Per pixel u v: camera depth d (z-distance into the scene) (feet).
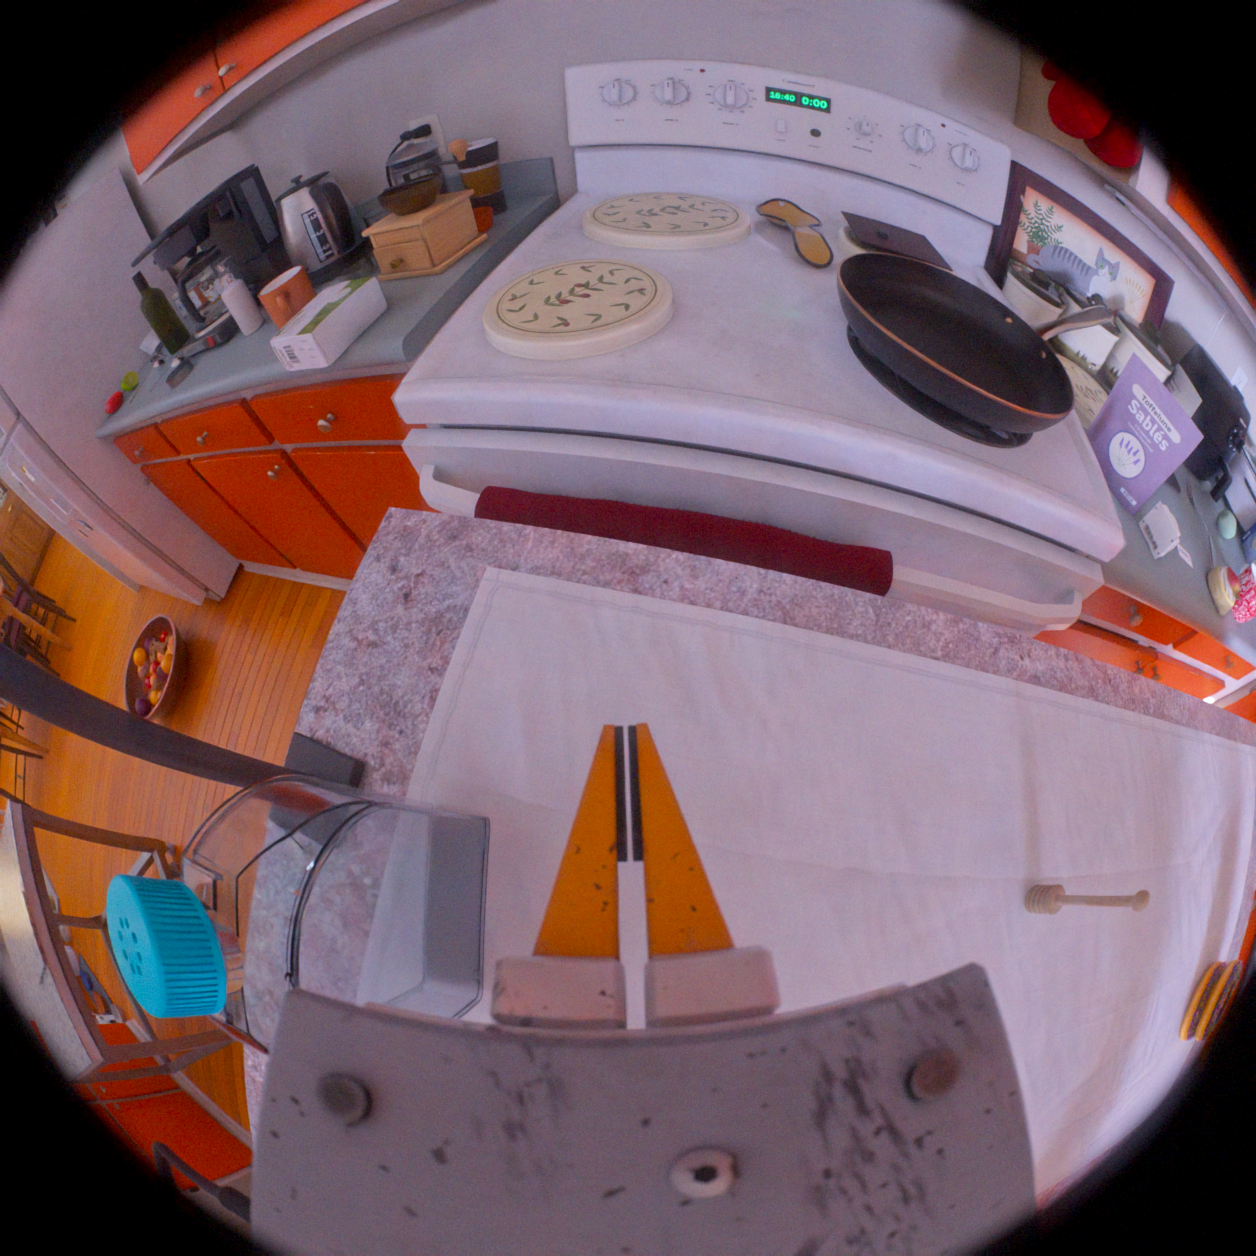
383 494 2.715
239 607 4.675
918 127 1.029
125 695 3.857
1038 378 1.136
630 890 0.780
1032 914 0.648
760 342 1.328
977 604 1.217
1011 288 1.549
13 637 3.354
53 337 1.098
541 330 1.313
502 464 1.462
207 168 1.302
